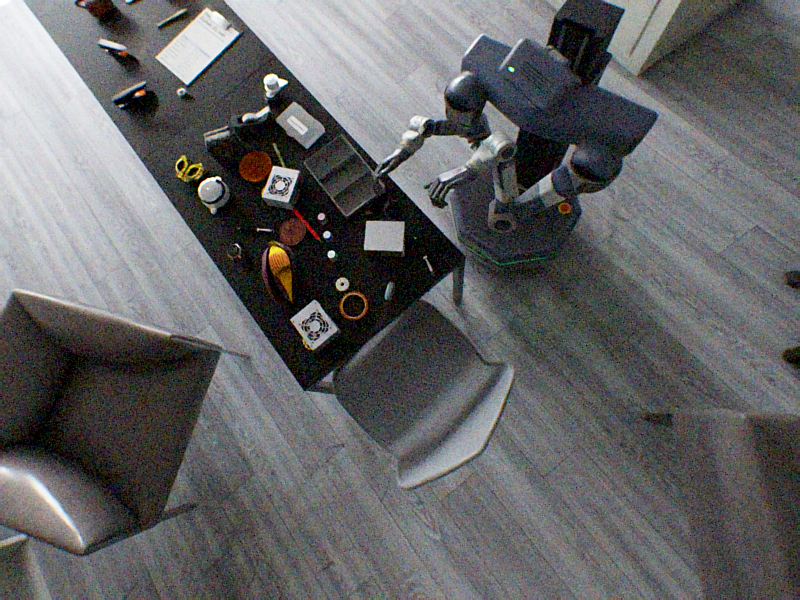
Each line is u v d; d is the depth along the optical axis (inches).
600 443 81.29
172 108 80.39
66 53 87.85
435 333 72.29
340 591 82.09
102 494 71.99
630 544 77.07
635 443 80.49
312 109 75.44
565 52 54.00
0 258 113.50
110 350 73.17
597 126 53.85
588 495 79.62
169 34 84.99
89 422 77.26
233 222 72.29
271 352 95.59
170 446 77.19
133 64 84.51
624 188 92.33
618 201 91.84
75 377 80.75
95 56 86.51
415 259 65.57
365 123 106.51
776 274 84.03
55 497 68.25
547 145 70.16
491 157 56.91
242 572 85.58
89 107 121.82
